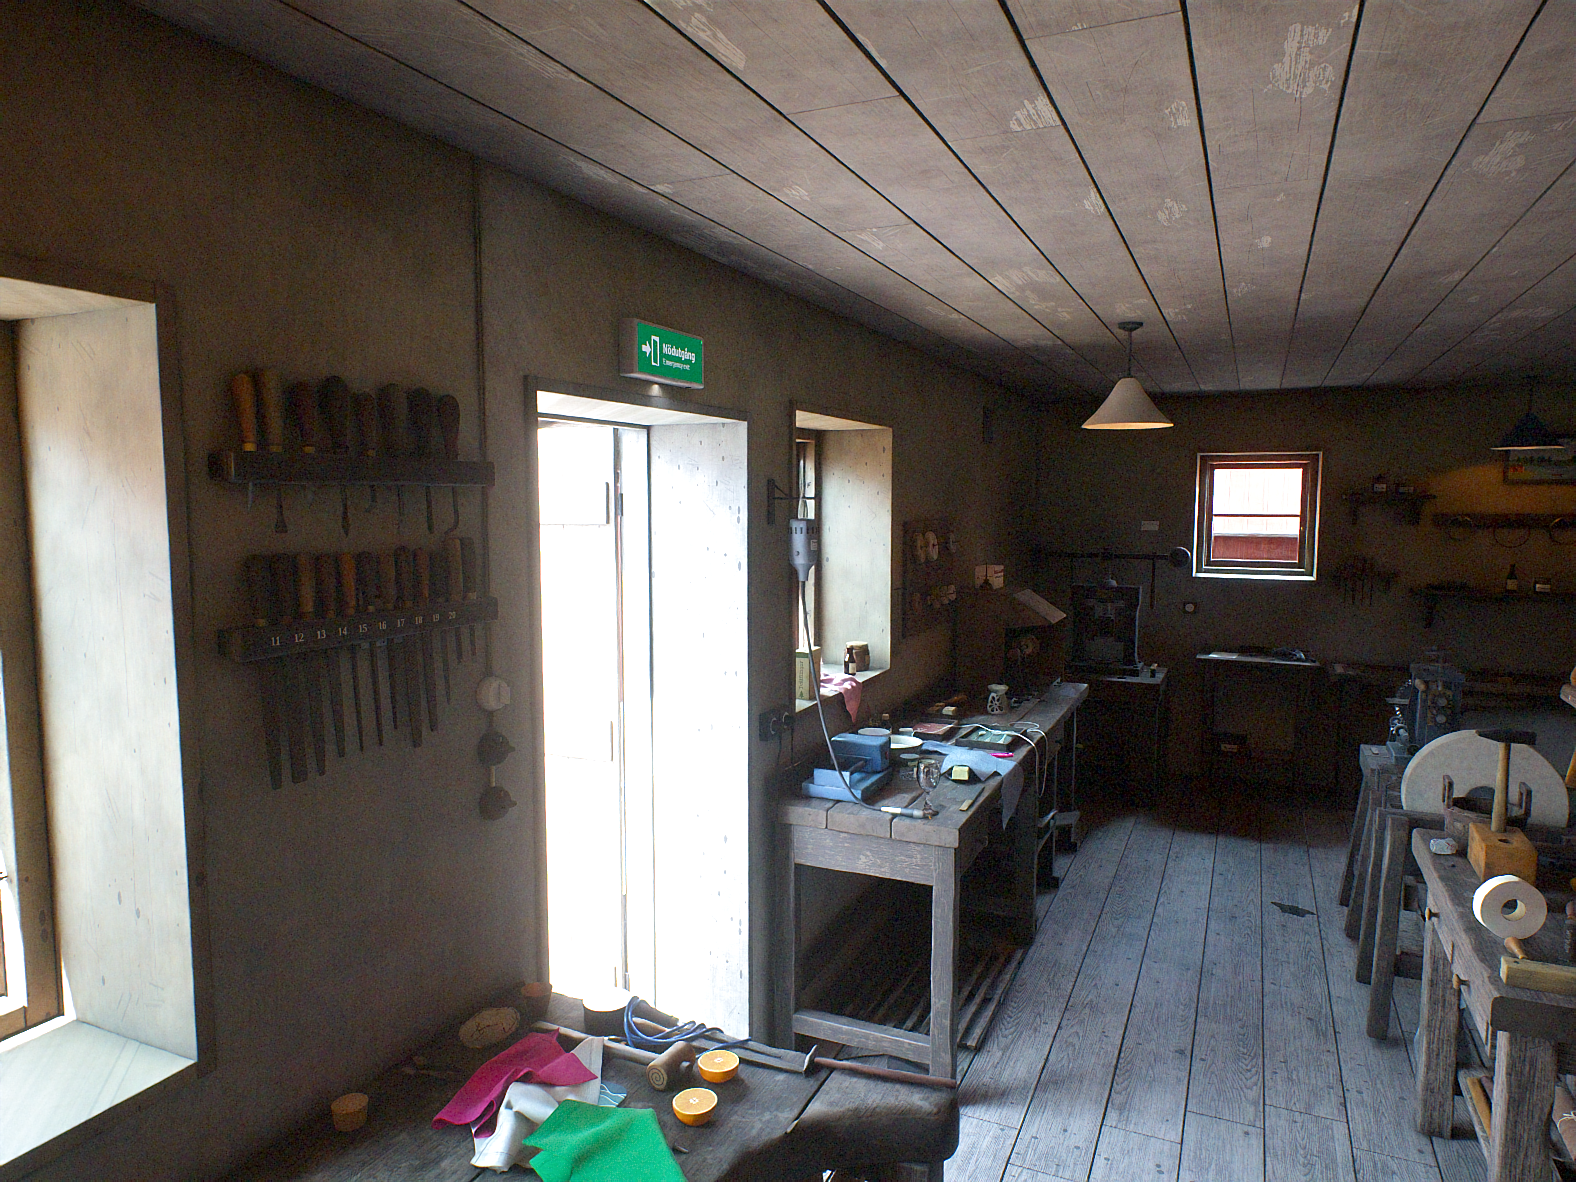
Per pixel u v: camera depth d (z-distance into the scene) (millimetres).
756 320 3004
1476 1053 3329
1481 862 2545
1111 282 3035
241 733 1518
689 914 3177
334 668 1625
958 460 5095
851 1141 1674
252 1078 1558
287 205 1553
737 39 1425
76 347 1439
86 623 1483
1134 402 3695
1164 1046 3369
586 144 1851
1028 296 3250
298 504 1592
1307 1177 2721
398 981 1822
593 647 3202
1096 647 6829
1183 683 6619
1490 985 2009
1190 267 2837
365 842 1741
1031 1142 2867
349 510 1682
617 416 2749
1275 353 4533
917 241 2550
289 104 1549
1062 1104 3046
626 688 3203
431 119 1727
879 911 4253
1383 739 6171
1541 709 5827
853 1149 1676
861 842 3072
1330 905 4535
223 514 1477
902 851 3019
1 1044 1505
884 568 4186
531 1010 1975
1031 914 4106
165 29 1371
